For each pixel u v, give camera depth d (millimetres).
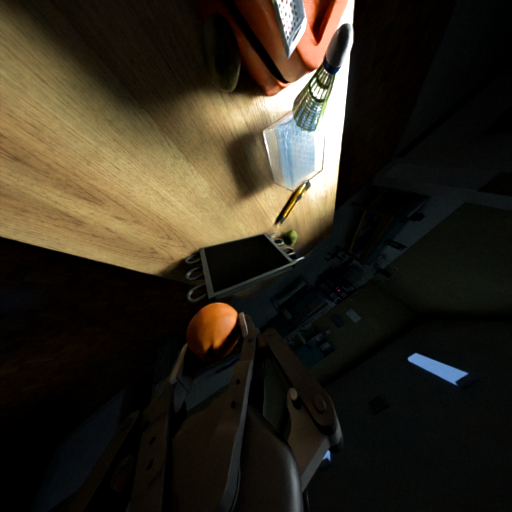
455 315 2597
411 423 1572
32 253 681
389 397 2098
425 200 1604
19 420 1577
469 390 1474
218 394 2575
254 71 184
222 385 2758
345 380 3428
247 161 272
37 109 138
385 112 1196
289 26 121
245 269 306
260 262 328
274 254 358
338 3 127
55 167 166
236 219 356
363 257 2812
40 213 185
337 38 120
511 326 1782
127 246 268
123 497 58
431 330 2886
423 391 1818
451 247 1859
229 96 199
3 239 604
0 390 1152
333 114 295
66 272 810
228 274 294
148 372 2568
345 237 2998
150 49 146
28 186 166
